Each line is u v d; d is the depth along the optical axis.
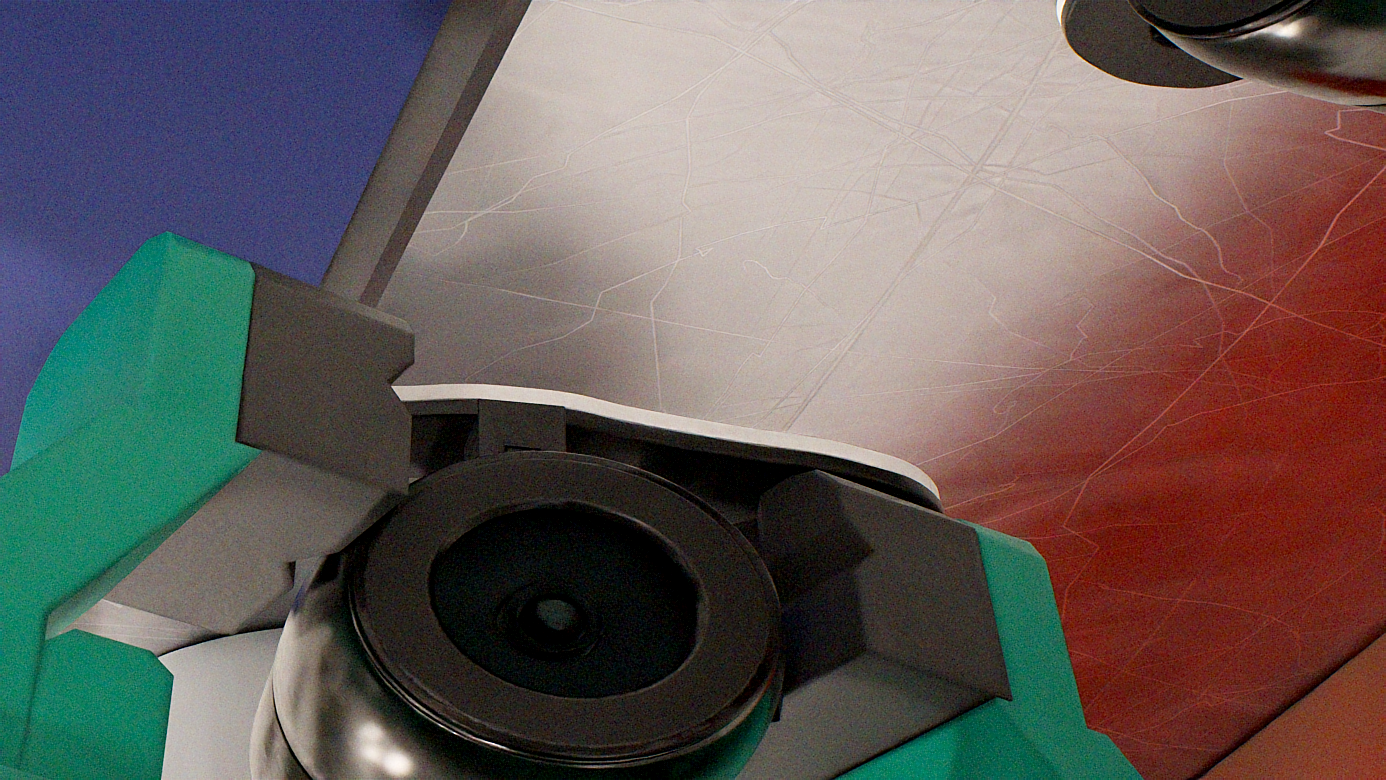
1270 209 0.190
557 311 0.202
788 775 0.126
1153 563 0.242
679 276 0.198
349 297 0.183
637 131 0.181
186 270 0.112
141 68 0.158
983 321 0.204
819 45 0.173
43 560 0.093
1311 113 0.179
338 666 0.109
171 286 0.110
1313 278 0.198
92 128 0.163
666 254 0.195
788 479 0.128
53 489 0.097
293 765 0.119
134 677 0.091
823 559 0.123
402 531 0.111
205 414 0.105
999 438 0.220
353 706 0.109
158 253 0.114
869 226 0.192
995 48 0.173
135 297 0.114
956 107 0.179
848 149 0.183
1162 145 0.183
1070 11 0.166
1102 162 0.185
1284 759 0.265
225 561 0.114
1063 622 0.253
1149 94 0.177
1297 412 0.217
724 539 0.111
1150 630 0.255
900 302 0.201
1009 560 0.125
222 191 0.169
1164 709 0.273
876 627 0.116
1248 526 0.235
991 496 0.230
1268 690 0.268
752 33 0.172
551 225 0.192
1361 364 0.210
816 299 0.201
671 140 0.182
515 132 0.181
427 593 0.109
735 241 0.194
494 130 0.181
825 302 0.201
